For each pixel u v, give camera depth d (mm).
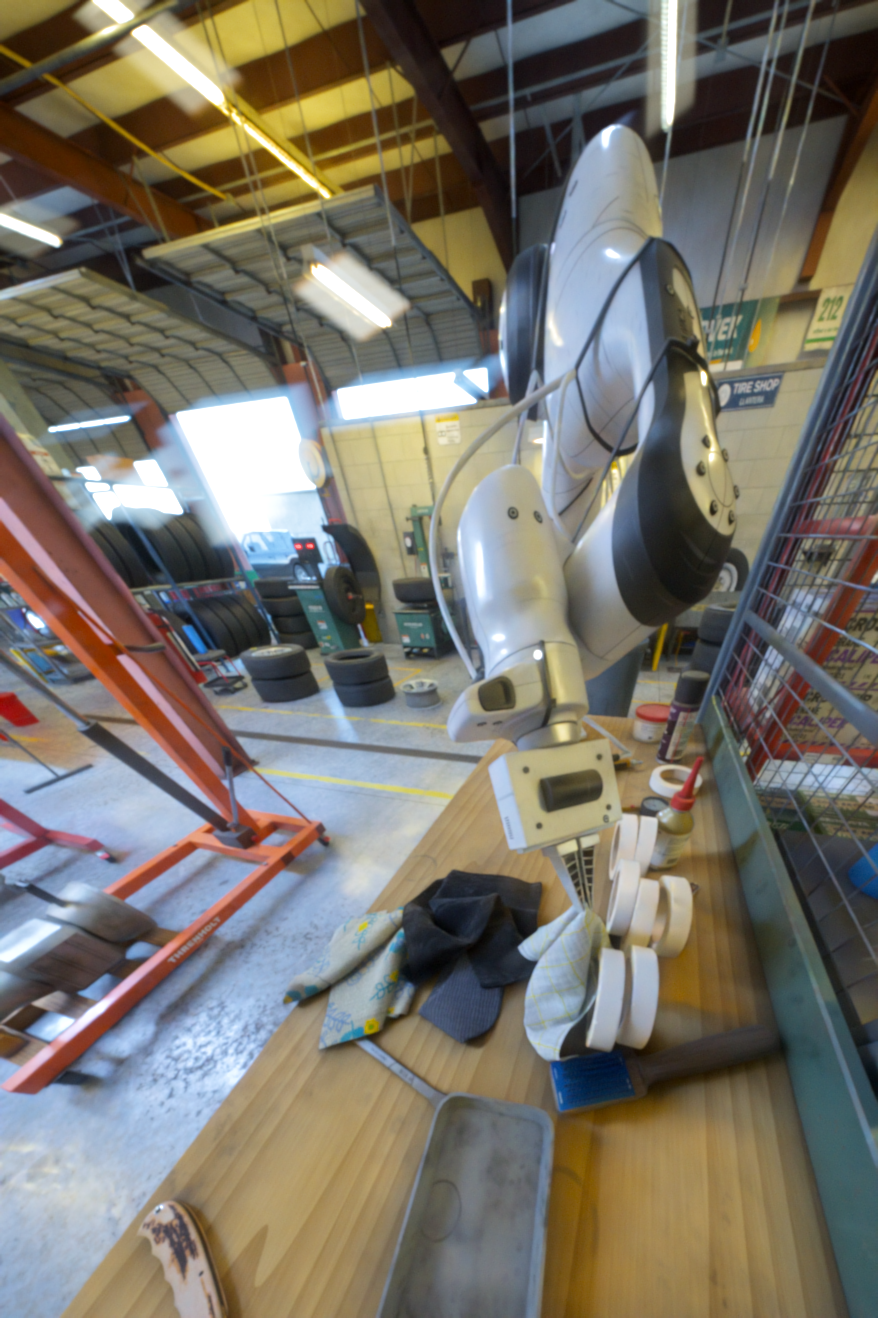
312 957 1484
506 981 417
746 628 948
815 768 2531
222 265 4487
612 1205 286
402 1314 241
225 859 1965
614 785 315
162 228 4402
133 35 3088
